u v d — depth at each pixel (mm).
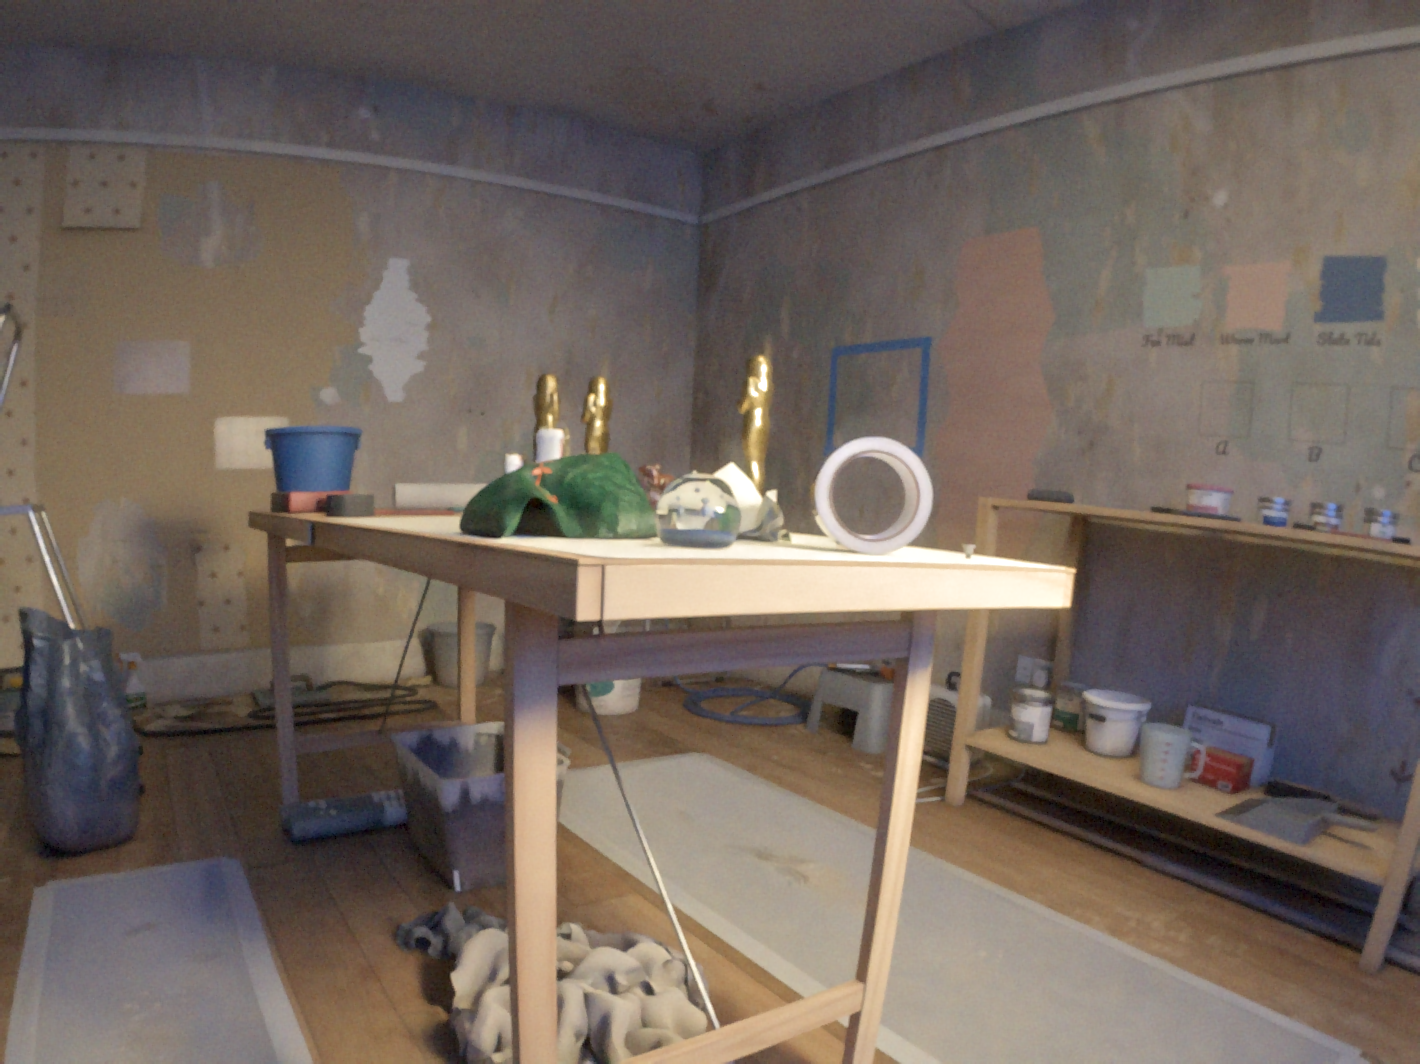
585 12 2399
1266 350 1862
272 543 1863
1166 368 2113
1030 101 2267
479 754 2022
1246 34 1659
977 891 1808
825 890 1796
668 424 3977
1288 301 1782
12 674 2733
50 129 2275
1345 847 1548
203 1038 1167
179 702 3088
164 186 2574
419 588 3551
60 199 2392
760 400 1086
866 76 2753
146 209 2567
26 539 2665
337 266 3006
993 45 2319
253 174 2729
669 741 2860
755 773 2569
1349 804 1750
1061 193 2263
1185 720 2108
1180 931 1625
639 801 2283
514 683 710
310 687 3209
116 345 2659
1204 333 1997
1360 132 1507
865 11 2288
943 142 2557
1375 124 1470
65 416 2631
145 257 2620
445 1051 1211
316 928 1532
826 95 2953
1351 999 1333
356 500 1366
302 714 2959
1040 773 2599
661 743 2833
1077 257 2271
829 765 2675
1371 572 1736
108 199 2483
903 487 3013
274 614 1907
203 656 3120
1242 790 1907
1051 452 2482
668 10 2378
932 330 2786
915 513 748
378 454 3309
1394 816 1744
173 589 3010
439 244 3189
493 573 657
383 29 2451
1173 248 2013
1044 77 2203
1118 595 2362
